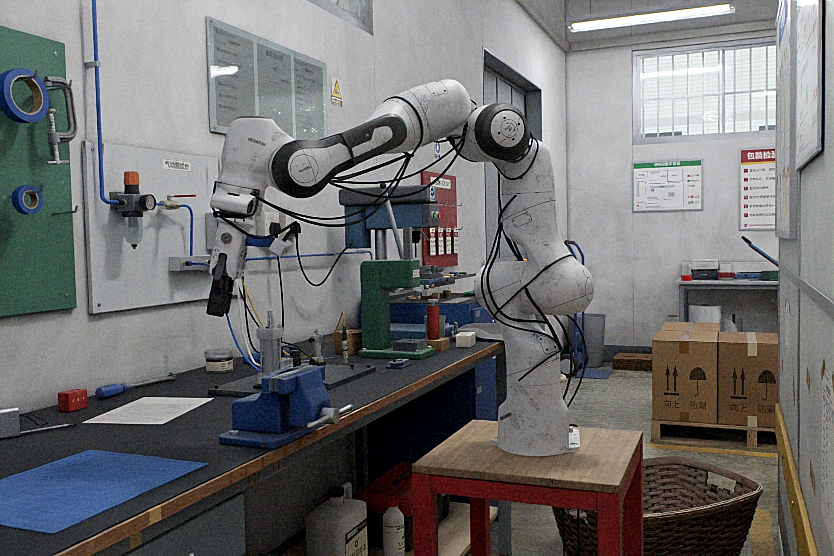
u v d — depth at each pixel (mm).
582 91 7182
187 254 2212
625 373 6651
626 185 7080
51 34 1789
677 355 4393
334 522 2227
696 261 6499
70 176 1820
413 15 3805
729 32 6638
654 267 7029
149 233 2069
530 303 1546
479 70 4789
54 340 1797
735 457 4140
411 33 3781
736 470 3917
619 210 7117
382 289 2392
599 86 7121
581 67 7173
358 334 2450
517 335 1561
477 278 1617
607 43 7028
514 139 1439
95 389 1912
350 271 3182
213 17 2345
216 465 1283
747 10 6615
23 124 1700
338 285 3085
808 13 1716
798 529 1917
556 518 2859
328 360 2353
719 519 2657
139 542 1117
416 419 3163
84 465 1292
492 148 1446
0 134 1646
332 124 3039
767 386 4224
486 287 1596
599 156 7157
